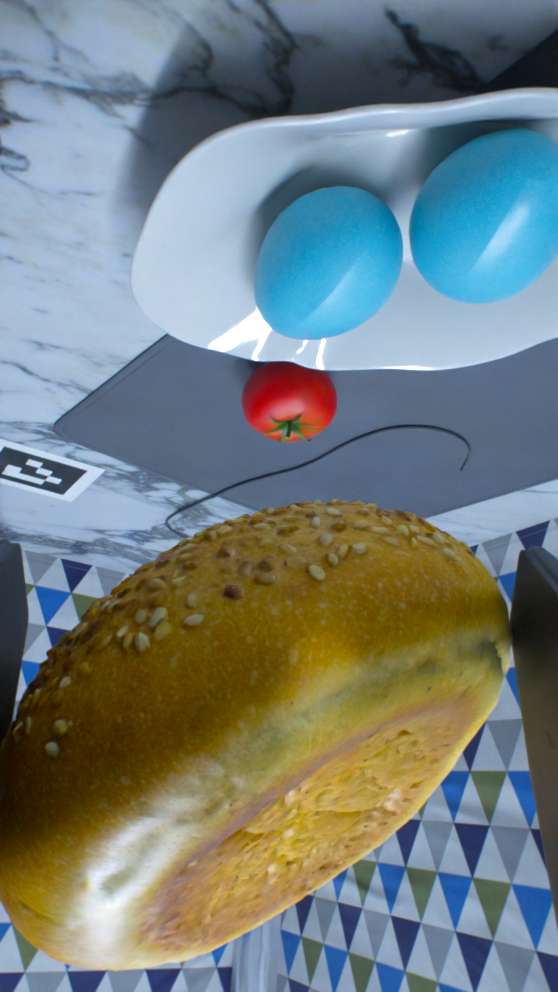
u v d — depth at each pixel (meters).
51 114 0.304
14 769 0.075
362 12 0.255
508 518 0.671
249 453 0.583
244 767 0.069
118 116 0.303
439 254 0.276
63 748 0.070
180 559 0.079
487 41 0.261
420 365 0.369
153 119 0.303
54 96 0.296
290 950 0.826
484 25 0.256
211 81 0.285
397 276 0.307
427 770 0.102
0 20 0.267
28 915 0.079
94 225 0.363
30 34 0.272
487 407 0.491
